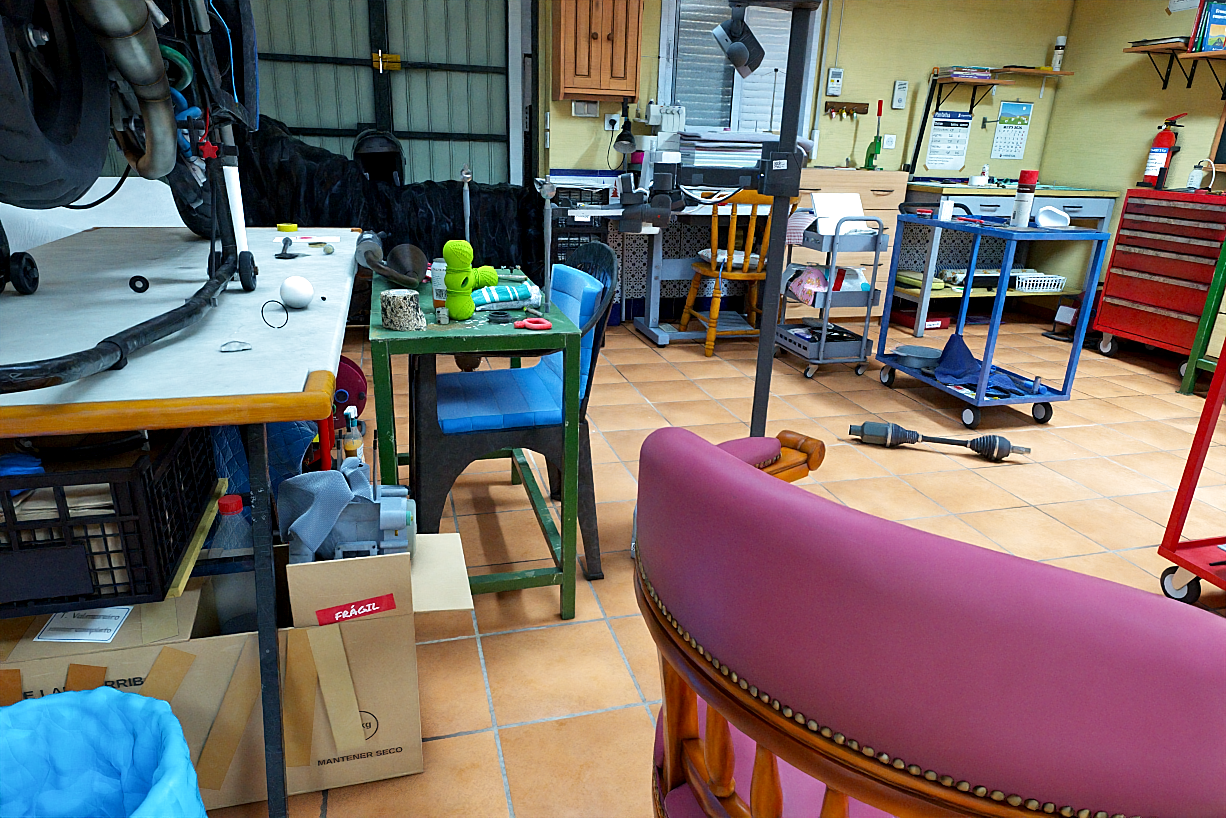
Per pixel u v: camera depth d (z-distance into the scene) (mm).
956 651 437
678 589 592
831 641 479
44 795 1114
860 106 4861
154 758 1087
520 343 1589
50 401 935
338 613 1240
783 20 4656
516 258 3988
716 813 678
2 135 995
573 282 2078
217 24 1961
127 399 953
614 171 4449
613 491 2530
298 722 1284
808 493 505
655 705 1580
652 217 1832
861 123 4916
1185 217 3918
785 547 487
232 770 1287
